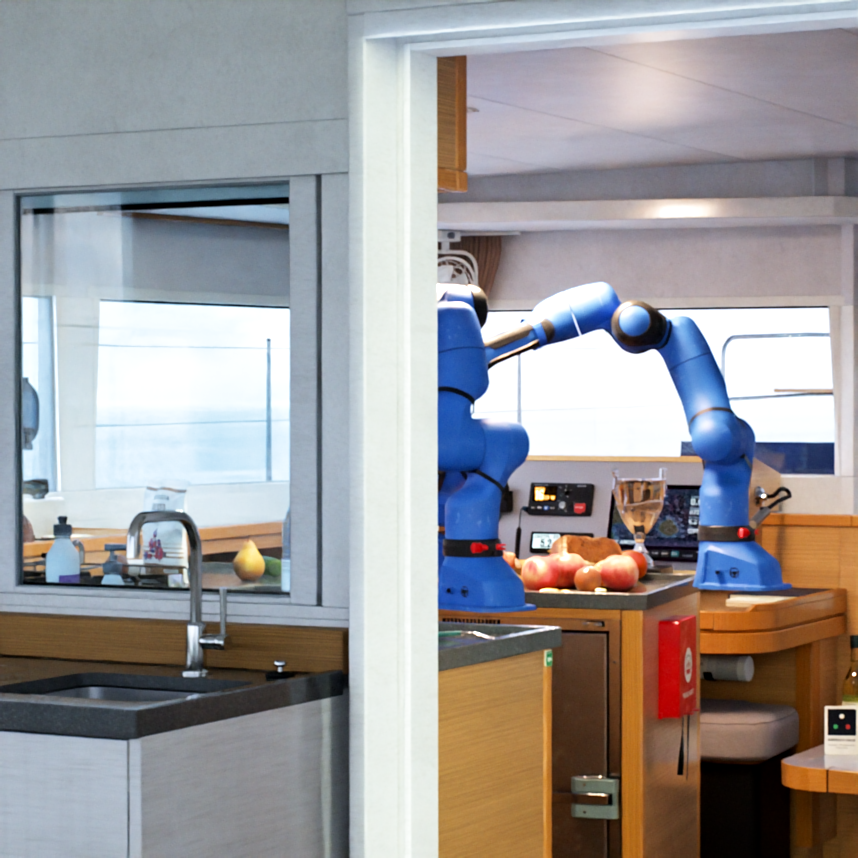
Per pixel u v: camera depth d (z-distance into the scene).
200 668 3.931
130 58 4.140
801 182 7.132
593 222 7.379
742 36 4.803
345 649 3.906
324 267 3.972
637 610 5.346
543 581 5.518
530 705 4.484
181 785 3.501
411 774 3.903
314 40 3.976
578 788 5.344
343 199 3.955
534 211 7.254
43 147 4.224
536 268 7.784
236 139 4.046
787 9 3.610
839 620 7.220
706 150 6.833
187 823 3.514
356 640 3.831
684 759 5.753
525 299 7.791
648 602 5.342
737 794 6.806
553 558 5.667
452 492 5.521
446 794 4.198
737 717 6.785
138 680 3.918
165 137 4.109
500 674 4.376
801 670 7.102
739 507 5.675
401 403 3.910
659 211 7.172
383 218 3.867
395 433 3.904
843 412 7.490
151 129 4.122
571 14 3.648
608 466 7.538
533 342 5.705
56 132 4.211
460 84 4.311
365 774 3.827
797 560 7.344
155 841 3.444
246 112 4.037
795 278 7.535
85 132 4.183
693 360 5.692
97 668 4.010
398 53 3.906
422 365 3.930
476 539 5.132
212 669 3.993
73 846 3.466
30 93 4.235
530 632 4.455
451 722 4.213
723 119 6.144
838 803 7.293
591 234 7.728
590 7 3.634
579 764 5.375
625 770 5.355
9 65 4.255
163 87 4.110
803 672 7.099
